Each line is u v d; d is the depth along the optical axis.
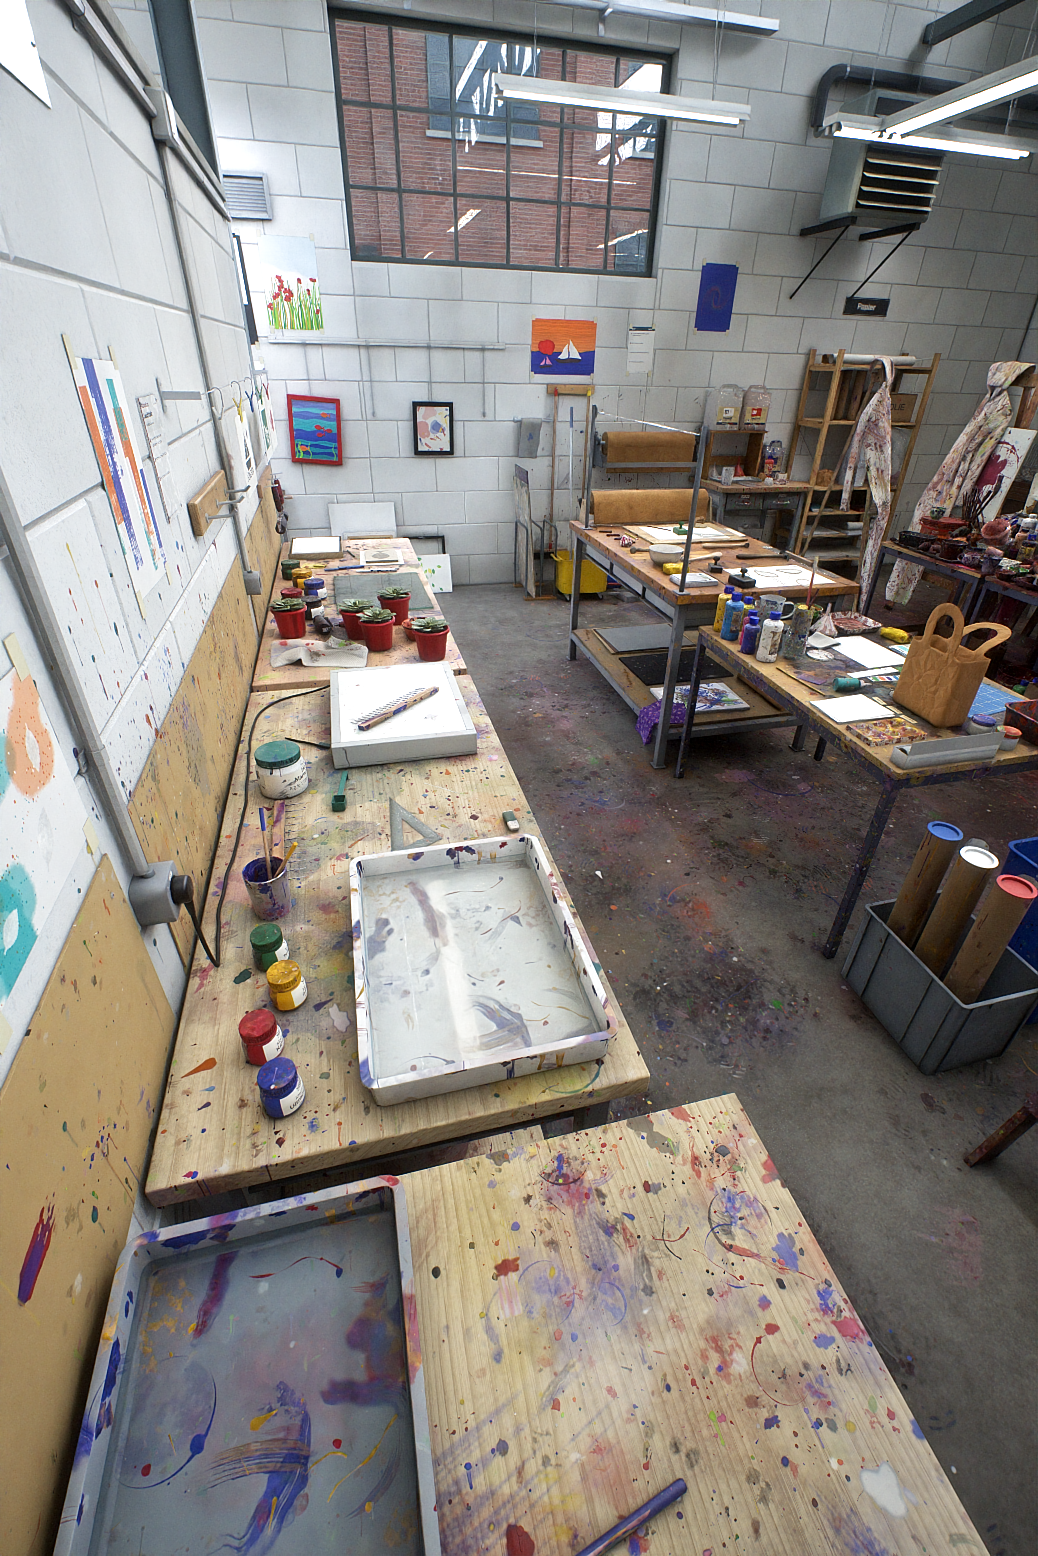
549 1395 0.628
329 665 2.078
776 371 5.442
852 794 3.090
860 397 5.472
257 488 2.693
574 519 5.666
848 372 5.379
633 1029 1.978
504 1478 0.580
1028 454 5.911
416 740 1.573
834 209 4.537
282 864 1.093
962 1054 1.850
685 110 3.807
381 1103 0.859
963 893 1.722
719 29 4.234
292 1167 0.818
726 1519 0.561
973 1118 1.764
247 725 1.739
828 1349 0.662
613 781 3.137
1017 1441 1.227
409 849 1.216
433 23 3.977
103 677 0.870
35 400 0.765
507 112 4.281
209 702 1.423
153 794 0.996
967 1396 1.281
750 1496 0.573
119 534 0.992
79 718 0.751
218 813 1.383
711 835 2.797
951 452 4.854
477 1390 0.630
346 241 4.327
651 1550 0.546
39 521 0.750
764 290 5.102
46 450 0.779
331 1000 1.008
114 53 1.194
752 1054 1.915
